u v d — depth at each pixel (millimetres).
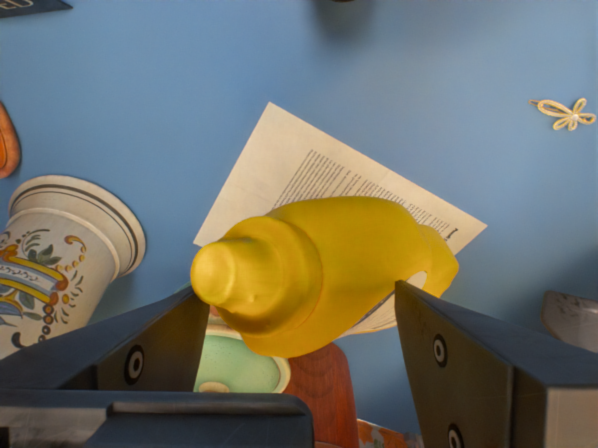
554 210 433
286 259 119
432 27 320
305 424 51
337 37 327
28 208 393
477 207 433
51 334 319
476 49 330
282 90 356
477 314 94
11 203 425
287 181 416
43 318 316
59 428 54
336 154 395
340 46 331
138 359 81
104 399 54
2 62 343
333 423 477
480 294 522
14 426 52
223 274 106
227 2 312
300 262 116
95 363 67
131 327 85
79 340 77
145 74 349
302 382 508
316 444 445
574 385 58
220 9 315
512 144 384
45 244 358
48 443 54
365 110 366
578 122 369
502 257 479
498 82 347
